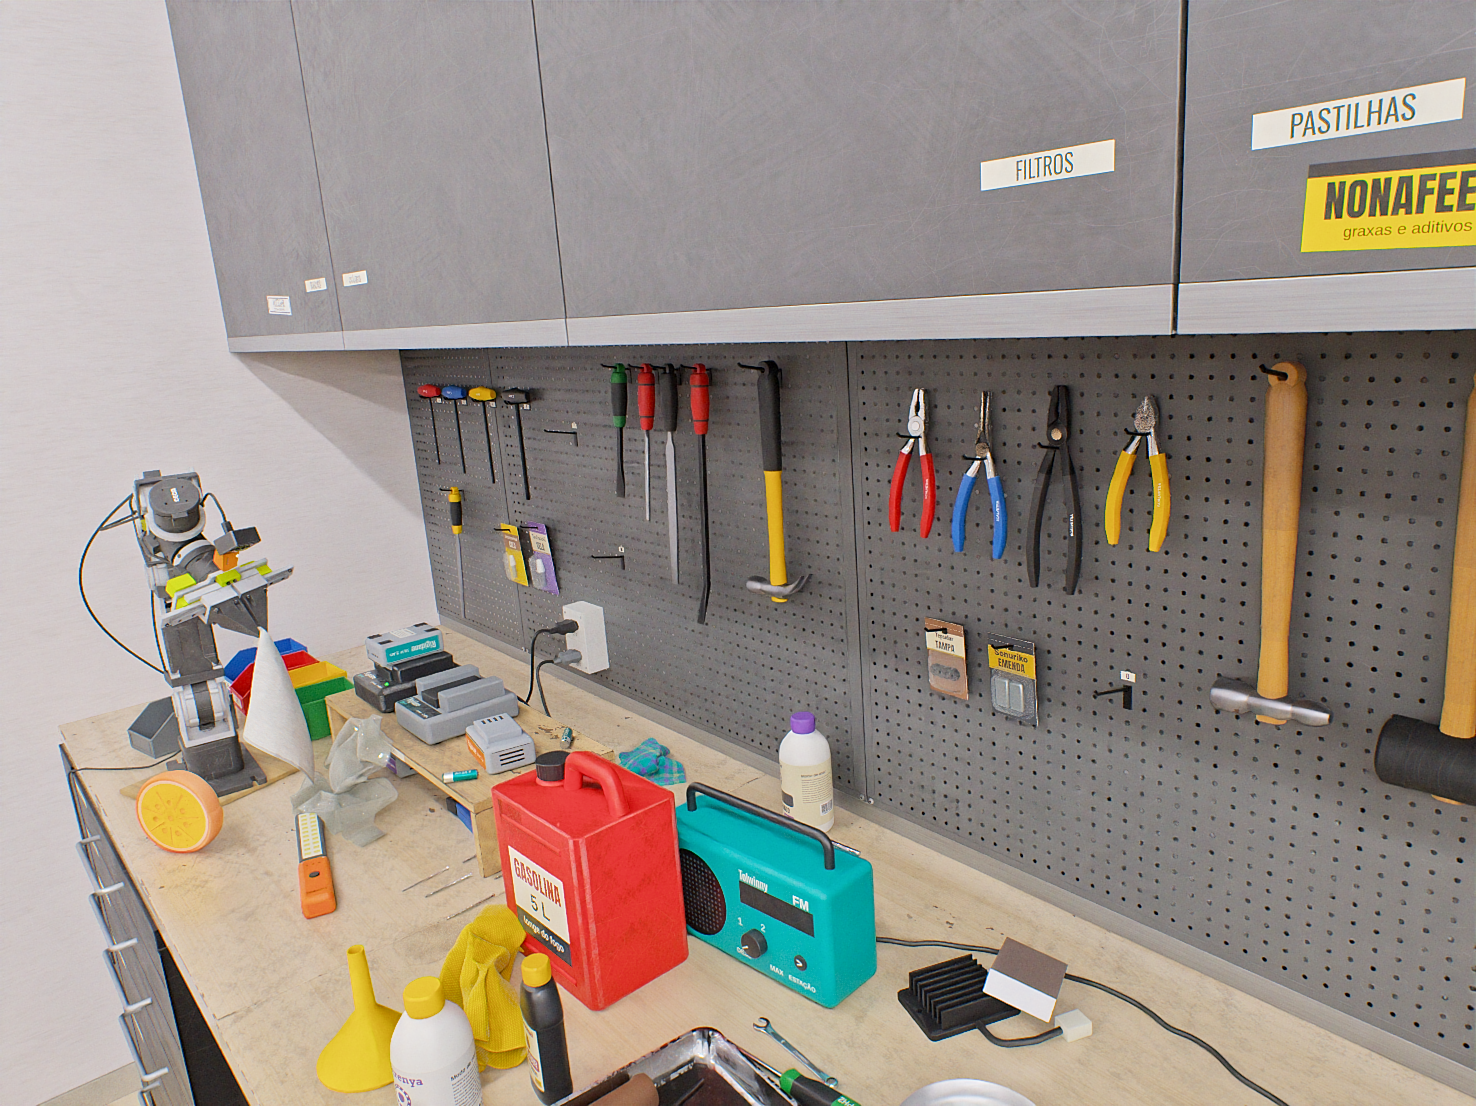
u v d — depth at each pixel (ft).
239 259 6.752
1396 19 1.682
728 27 2.860
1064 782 4.142
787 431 4.858
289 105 5.509
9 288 6.537
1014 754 4.208
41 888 7.116
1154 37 1.983
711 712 5.833
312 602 8.018
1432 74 1.660
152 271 7.023
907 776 4.717
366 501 8.176
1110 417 3.571
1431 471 2.861
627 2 3.173
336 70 4.947
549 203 3.747
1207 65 1.920
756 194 2.912
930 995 3.613
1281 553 3.094
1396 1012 3.240
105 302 6.875
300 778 5.936
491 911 4.105
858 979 3.759
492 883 4.699
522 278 4.005
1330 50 1.762
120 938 6.387
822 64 2.629
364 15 4.592
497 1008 3.661
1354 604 3.161
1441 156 1.672
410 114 4.447
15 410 6.646
